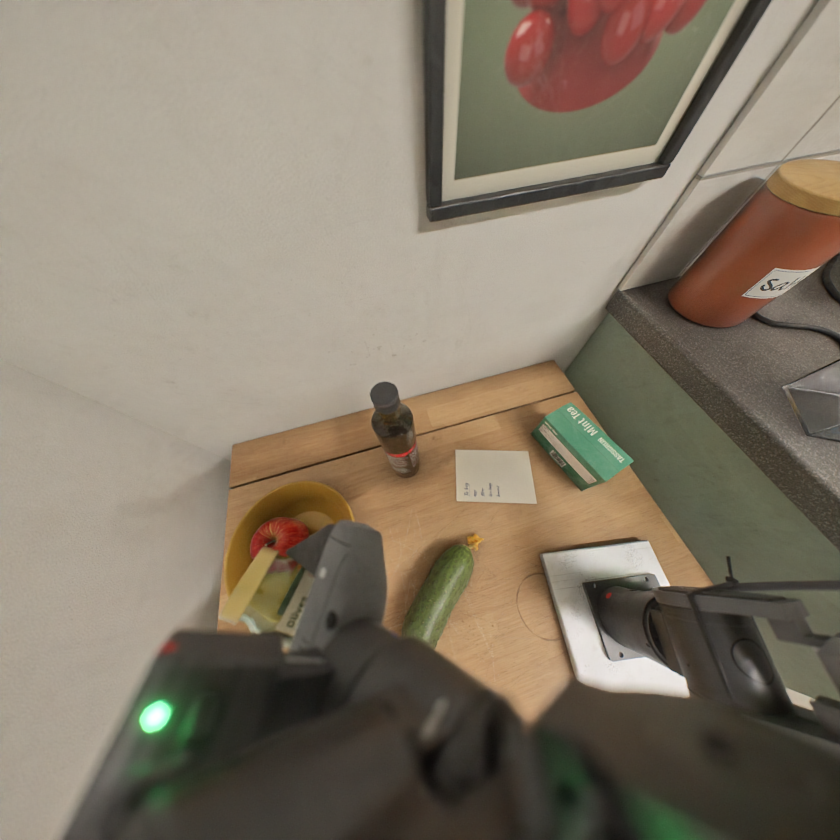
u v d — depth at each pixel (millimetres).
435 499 417
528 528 391
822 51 218
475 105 188
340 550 160
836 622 289
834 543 262
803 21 205
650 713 67
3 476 230
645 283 410
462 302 350
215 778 54
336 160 197
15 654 211
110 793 54
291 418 464
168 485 381
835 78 238
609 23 173
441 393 516
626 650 306
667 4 173
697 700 73
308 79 162
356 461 453
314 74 161
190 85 152
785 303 381
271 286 262
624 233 329
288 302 281
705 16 183
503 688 308
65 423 282
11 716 201
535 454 447
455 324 381
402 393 498
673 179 286
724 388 316
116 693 264
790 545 309
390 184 219
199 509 422
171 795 51
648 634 253
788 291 394
